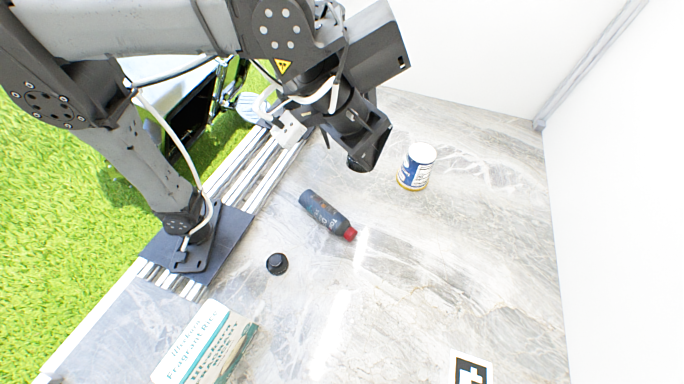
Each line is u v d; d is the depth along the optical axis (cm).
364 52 24.1
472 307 54.2
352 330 51.1
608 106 60.3
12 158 177.4
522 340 50.8
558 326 52.5
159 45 22.6
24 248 139.6
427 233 64.1
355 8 83.7
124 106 30.2
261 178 72.9
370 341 50.1
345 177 73.9
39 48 21.8
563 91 78.2
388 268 58.6
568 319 52.1
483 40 77.9
